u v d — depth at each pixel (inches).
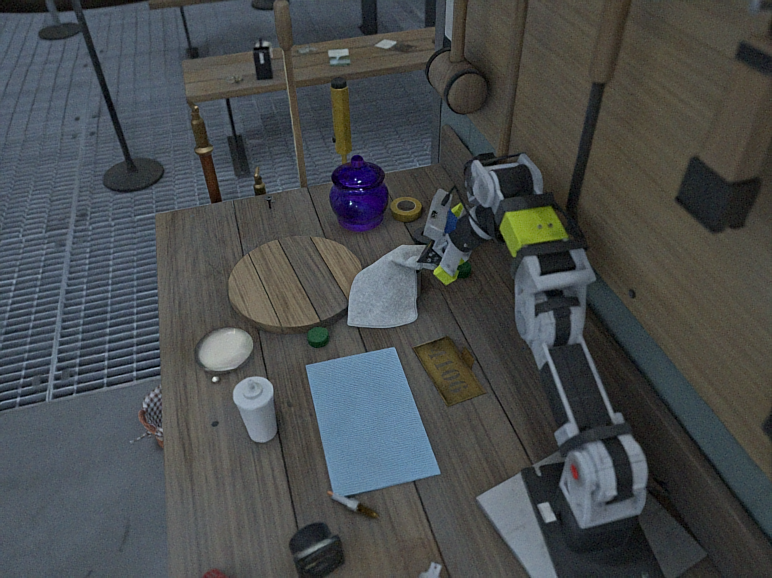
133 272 102.37
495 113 45.34
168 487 34.60
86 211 114.62
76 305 97.48
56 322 93.35
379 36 126.96
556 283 29.80
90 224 112.95
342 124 54.01
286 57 49.24
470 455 35.69
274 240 50.77
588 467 27.84
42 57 169.14
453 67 44.38
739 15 22.91
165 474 35.21
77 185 121.01
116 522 69.70
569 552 30.65
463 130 54.47
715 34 24.19
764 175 23.35
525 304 31.75
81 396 82.89
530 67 38.93
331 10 190.92
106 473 74.30
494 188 33.65
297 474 35.05
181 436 37.05
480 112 47.93
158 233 51.79
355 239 50.60
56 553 67.19
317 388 39.34
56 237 108.87
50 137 136.34
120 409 81.22
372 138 132.99
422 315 44.06
